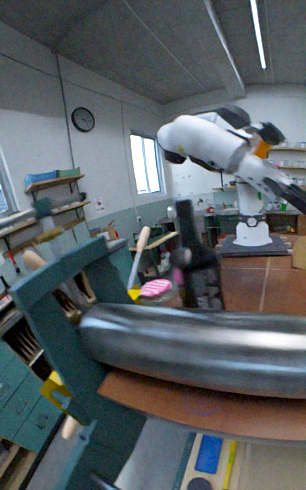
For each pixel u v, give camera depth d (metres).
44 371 0.830
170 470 0.742
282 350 0.200
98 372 0.294
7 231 0.524
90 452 0.228
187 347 0.213
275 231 2.775
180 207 0.270
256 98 1.706
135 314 0.246
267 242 0.830
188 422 0.240
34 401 0.604
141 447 0.827
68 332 0.227
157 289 0.363
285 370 0.196
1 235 0.487
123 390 0.276
